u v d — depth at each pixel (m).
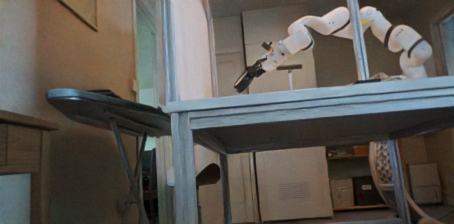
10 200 1.197
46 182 0.909
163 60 0.889
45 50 1.485
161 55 0.925
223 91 4.154
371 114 0.870
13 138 0.812
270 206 3.778
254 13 4.154
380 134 2.172
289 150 3.858
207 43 2.288
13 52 1.283
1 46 1.224
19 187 1.248
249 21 4.144
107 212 1.923
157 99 3.444
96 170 1.842
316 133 1.802
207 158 3.150
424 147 4.437
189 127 0.867
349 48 4.740
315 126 1.465
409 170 4.072
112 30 2.238
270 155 3.870
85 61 1.834
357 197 4.085
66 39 1.664
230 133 1.466
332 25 1.623
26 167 0.847
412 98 0.849
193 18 1.640
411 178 4.053
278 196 3.791
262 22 4.126
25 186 1.280
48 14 1.533
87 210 1.709
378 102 0.855
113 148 2.082
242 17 4.162
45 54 1.482
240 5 4.036
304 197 3.759
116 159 2.111
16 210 1.222
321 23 1.619
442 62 3.861
